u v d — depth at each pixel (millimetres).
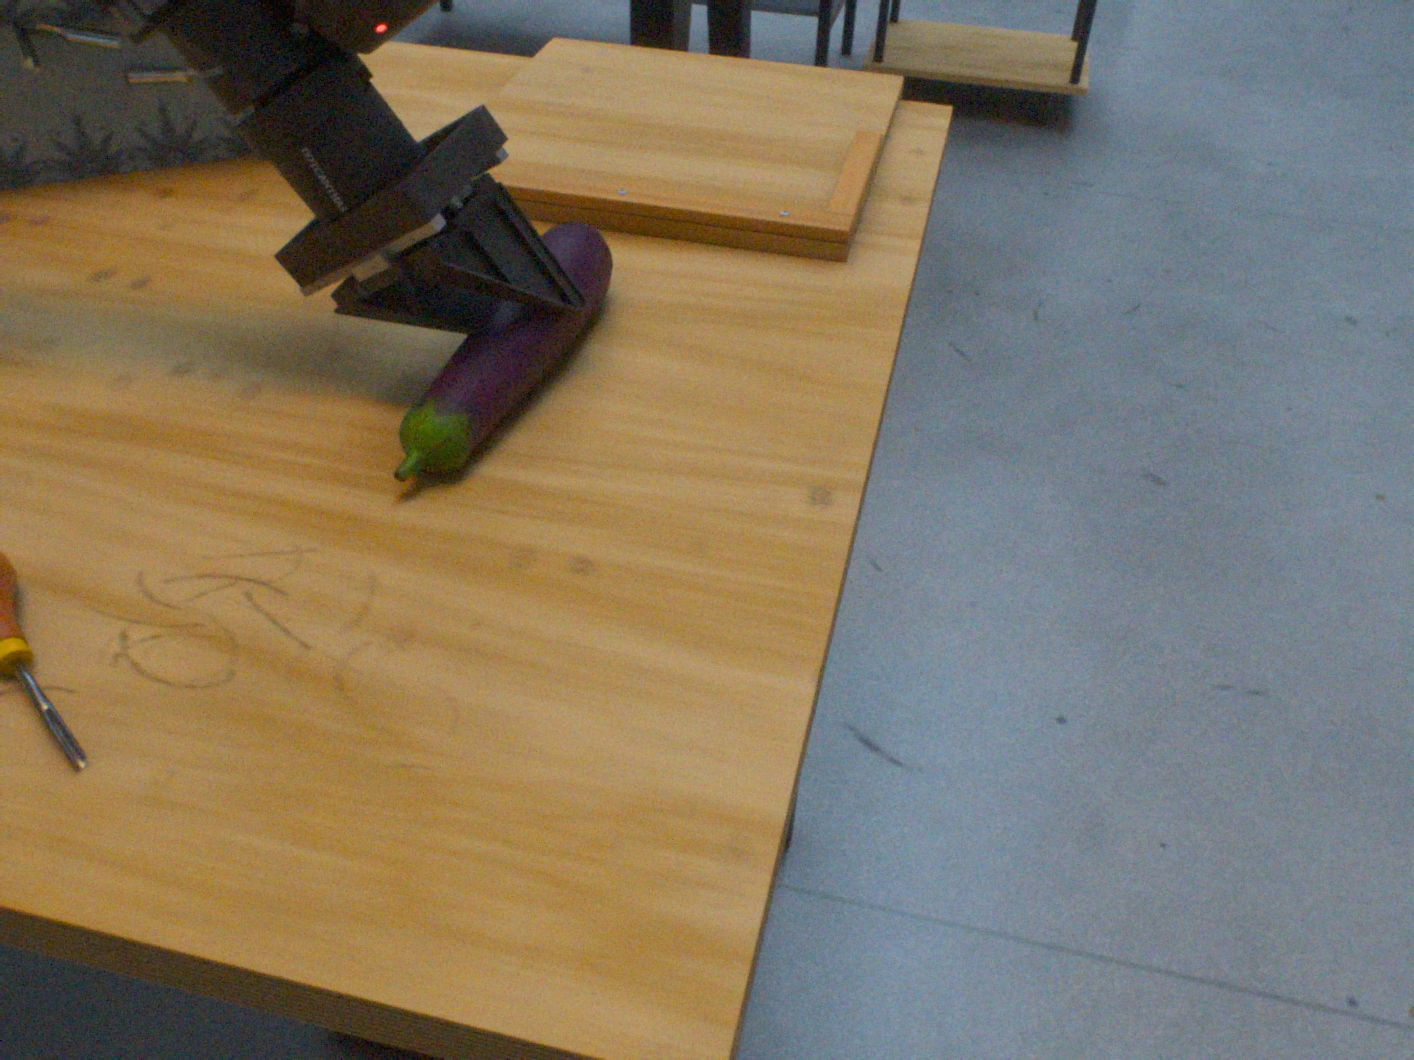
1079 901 1359
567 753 426
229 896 379
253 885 382
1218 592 1759
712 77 902
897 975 1284
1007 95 3254
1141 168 2909
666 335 642
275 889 381
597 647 466
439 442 524
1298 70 3467
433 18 3609
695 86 887
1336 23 3807
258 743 425
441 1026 353
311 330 636
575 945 369
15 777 411
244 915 374
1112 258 2549
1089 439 2044
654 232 727
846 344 640
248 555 500
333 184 513
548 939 370
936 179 818
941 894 1361
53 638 461
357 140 508
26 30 702
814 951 1303
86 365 605
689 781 418
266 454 553
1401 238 2659
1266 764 1517
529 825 402
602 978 361
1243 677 1630
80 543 503
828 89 890
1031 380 2179
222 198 752
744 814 408
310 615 475
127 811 402
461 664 457
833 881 1370
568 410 587
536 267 579
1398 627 1713
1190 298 2426
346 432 568
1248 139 3065
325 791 410
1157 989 1280
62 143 751
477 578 493
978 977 1285
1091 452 2015
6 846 390
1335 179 2891
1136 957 1308
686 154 794
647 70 910
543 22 3608
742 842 399
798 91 885
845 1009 1253
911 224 751
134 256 693
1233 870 1396
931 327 2312
